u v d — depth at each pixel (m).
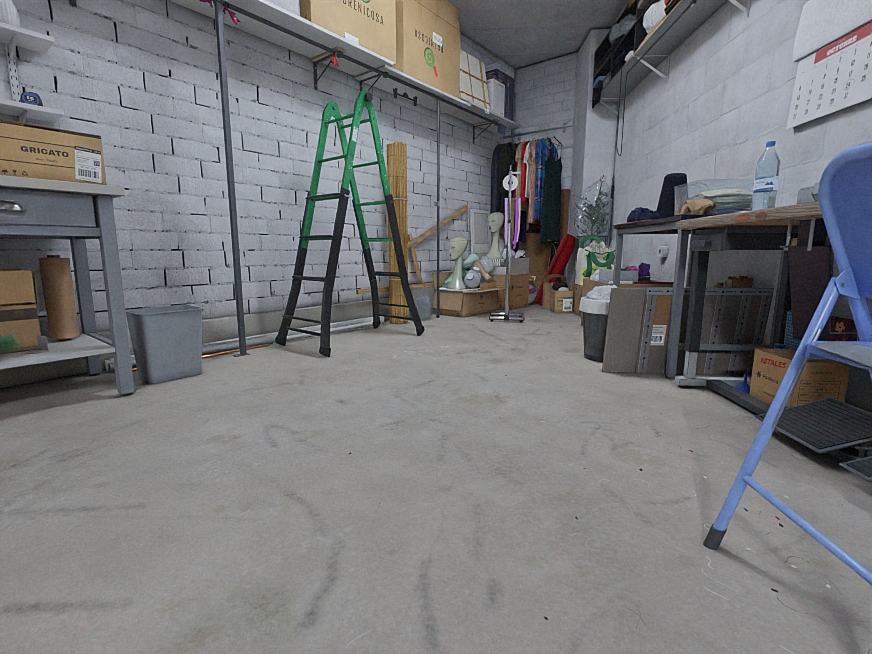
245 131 2.752
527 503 1.076
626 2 3.804
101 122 2.180
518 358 2.520
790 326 1.857
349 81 3.337
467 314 4.095
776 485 1.160
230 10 2.446
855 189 0.733
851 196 0.745
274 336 2.955
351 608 0.760
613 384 2.033
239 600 0.777
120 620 0.734
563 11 3.949
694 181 2.898
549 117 5.008
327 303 2.570
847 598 0.783
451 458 1.308
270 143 2.890
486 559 0.881
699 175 2.838
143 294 2.401
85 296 2.092
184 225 2.529
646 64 3.284
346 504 1.070
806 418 1.417
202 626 0.723
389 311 3.730
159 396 1.857
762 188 1.835
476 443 1.410
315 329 3.214
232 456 1.318
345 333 3.268
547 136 5.050
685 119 3.026
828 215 0.798
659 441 1.427
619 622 0.732
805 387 1.549
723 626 0.724
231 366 2.337
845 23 1.732
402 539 0.941
